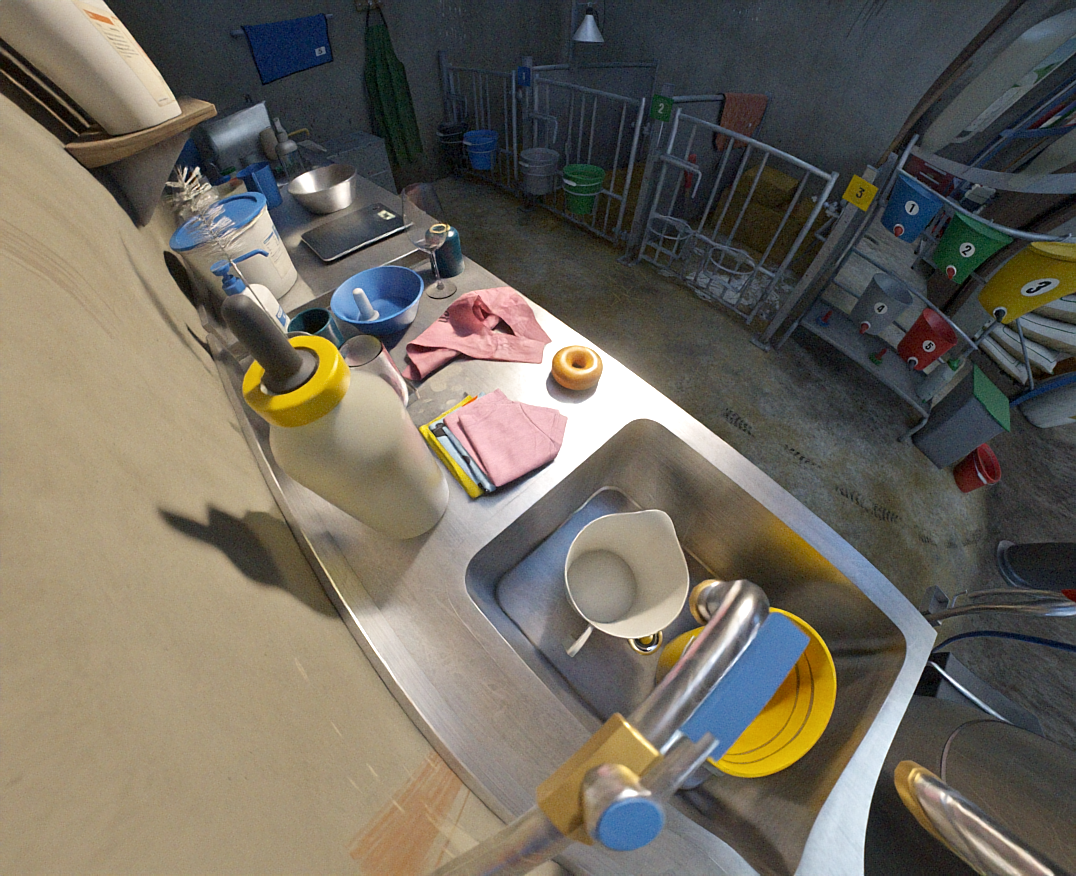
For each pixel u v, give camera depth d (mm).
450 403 596
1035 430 1653
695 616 190
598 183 1902
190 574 182
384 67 1993
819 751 364
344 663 278
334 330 573
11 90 303
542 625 672
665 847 269
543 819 100
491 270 2226
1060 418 1561
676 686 127
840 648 516
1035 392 1604
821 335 1662
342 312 656
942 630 1045
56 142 294
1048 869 100
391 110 2278
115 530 138
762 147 1292
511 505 502
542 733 355
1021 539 1230
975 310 1658
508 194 2837
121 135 335
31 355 127
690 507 657
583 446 555
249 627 202
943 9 1142
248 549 273
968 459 1360
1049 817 344
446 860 144
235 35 1243
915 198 968
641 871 252
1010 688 904
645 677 620
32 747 65
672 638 658
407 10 1743
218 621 177
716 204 2623
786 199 2288
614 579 718
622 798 83
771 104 1996
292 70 1592
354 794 152
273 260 662
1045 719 866
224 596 201
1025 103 2331
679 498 668
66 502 110
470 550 467
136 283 346
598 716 568
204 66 1282
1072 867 328
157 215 626
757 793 381
